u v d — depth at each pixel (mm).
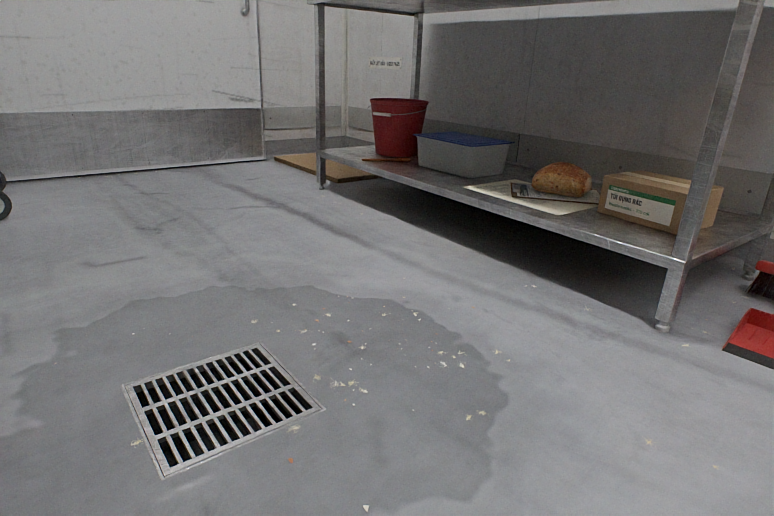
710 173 1116
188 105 2811
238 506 731
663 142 1873
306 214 2127
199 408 1111
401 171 2067
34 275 1450
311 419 915
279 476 787
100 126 2581
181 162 2883
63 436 850
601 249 1852
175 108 2775
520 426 918
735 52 1034
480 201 1678
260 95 3045
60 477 769
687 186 1429
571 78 2116
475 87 2541
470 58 2531
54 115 2448
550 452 859
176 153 2851
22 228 1825
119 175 2669
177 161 2868
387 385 1020
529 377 1065
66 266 1519
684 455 865
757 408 995
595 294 1475
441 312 1330
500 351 1159
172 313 1269
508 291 1472
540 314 1341
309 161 3100
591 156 2105
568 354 1158
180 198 2288
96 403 933
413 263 1650
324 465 812
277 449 841
